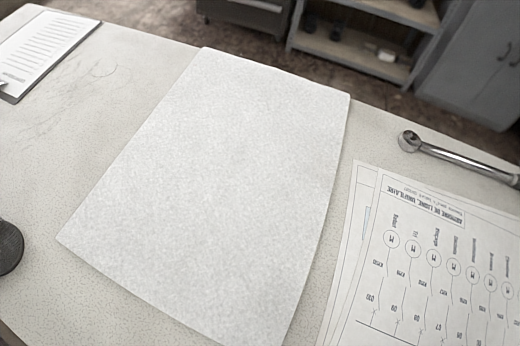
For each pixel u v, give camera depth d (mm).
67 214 391
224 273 322
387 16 1411
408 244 311
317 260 322
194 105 506
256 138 451
